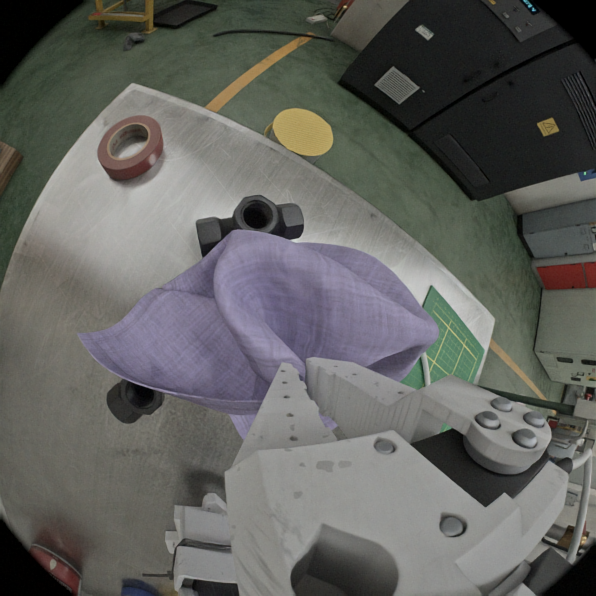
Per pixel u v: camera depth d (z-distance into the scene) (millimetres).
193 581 77
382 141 1345
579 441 519
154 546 148
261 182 208
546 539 438
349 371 90
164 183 176
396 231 264
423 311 121
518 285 2047
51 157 625
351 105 1271
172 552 143
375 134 1327
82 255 149
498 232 1882
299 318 127
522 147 944
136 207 167
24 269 120
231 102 994
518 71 524
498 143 1047
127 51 694
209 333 167
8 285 110
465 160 1347
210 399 96
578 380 2305
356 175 1256
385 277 149
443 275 294
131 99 153
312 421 57
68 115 623
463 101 931
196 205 187
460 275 1576
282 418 57
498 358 1838
